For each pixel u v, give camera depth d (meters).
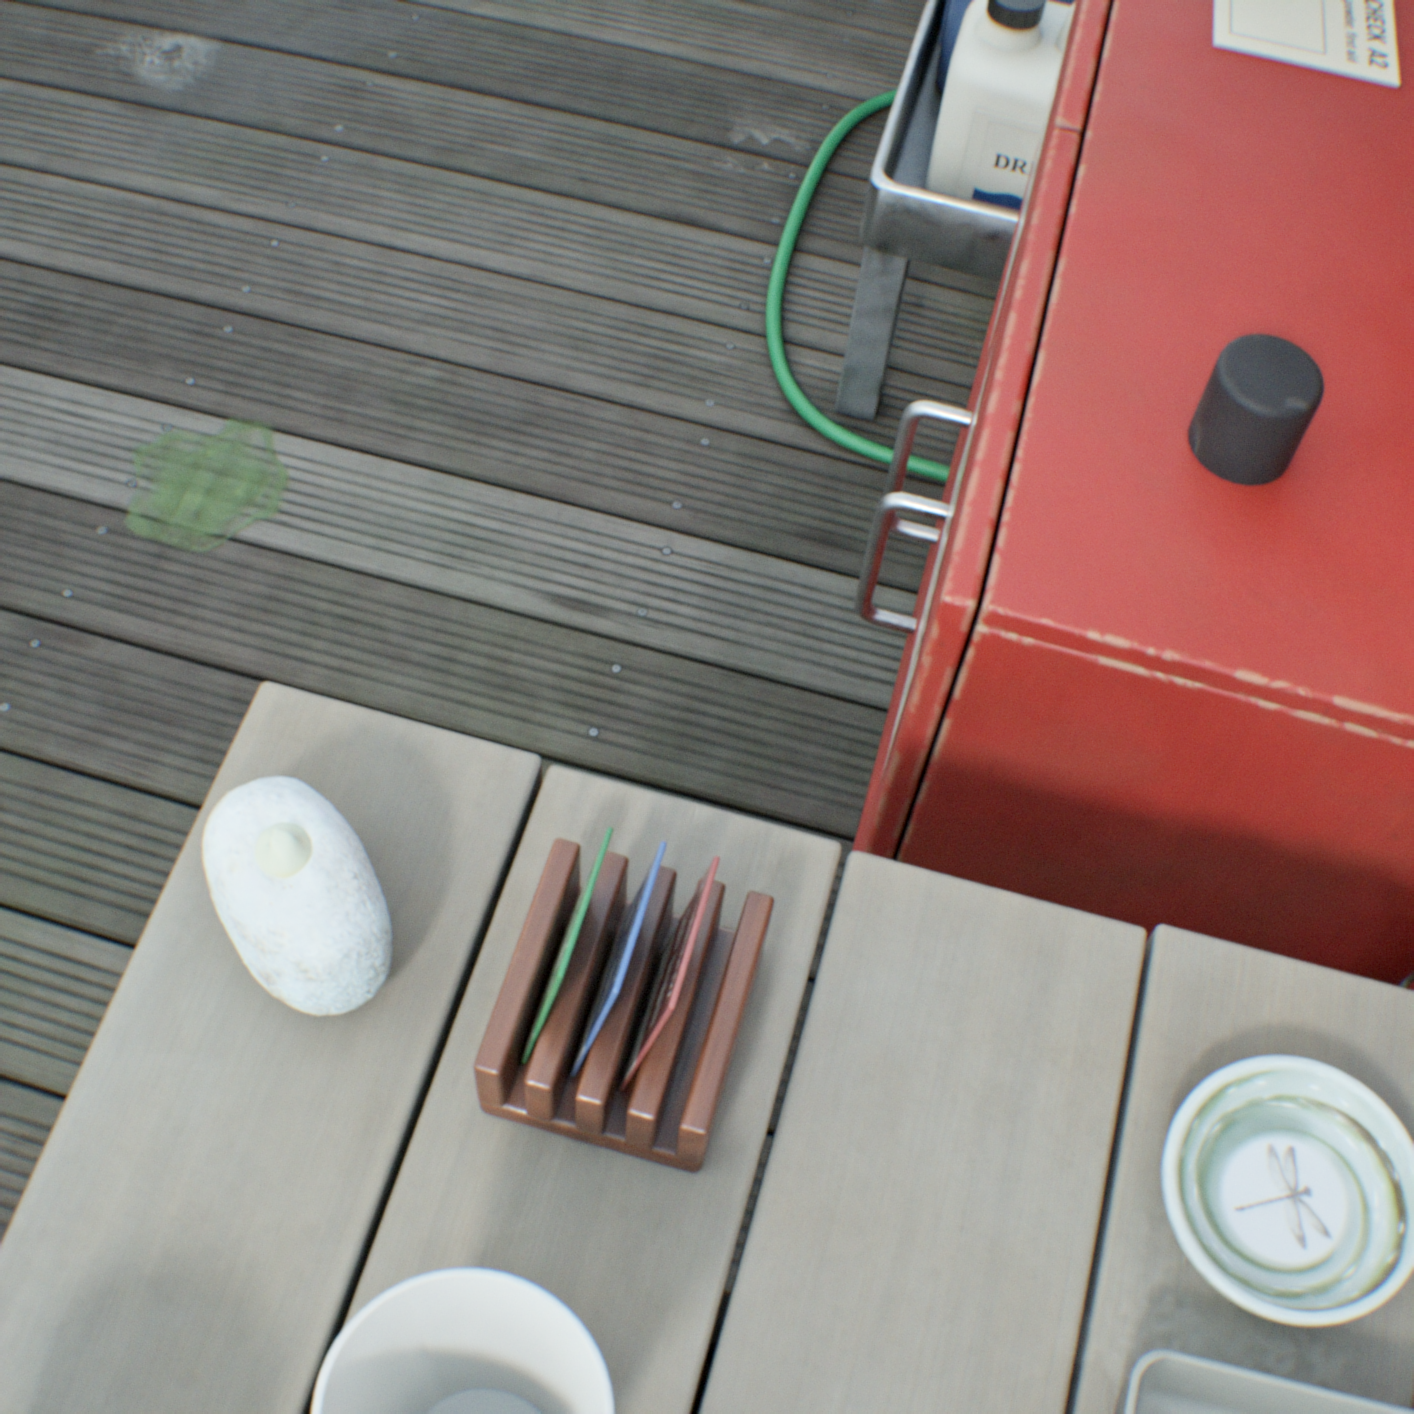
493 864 0.659
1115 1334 0.582
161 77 2.144
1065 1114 0.622
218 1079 0.609
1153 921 0.930
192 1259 0.575
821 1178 0.605
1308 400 0.757
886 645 1.760
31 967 1.522
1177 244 0.876
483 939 0.661
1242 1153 0.609
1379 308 0.863
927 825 0.910
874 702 1.725
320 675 1.698
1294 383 0.762
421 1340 0.503
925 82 1.815
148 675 1.686
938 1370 0.572
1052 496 0.783
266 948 0.574
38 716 1.654
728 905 0.658
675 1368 0.568
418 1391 0.532
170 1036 0.615
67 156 2.059
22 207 2.010
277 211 2.027
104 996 1.513
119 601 1.728
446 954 0.639
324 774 0.674
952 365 1.964
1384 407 0.827
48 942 1.535
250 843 0.578
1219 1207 0.598
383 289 1.970
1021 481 0.786
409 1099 0.610
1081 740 0.810
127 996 0.622
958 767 0.857
